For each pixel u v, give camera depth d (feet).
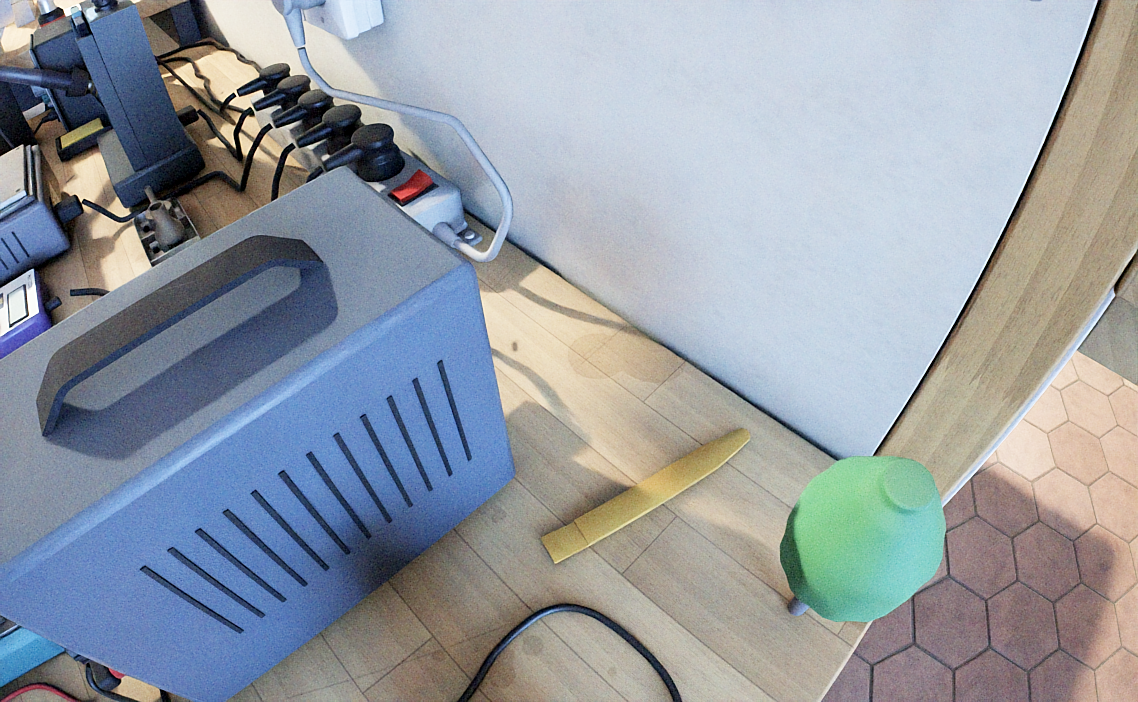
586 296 1.316
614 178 1.086
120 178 1.612
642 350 1.193
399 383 0.641
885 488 0.504
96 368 0.491
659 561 0.862
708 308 1.070
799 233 0.835
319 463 0.602
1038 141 0.521
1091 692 2.195
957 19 0.529
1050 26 0.459
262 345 0.565
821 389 0.949
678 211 1.005
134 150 1.606
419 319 0.619
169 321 0.537
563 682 0.726
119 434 0.477
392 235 0.691
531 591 0.834
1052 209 0.538
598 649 0.761
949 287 0.685
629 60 0.914
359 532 0.711
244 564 0.578
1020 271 0.599
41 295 1.280
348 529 0.691
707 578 0.834
